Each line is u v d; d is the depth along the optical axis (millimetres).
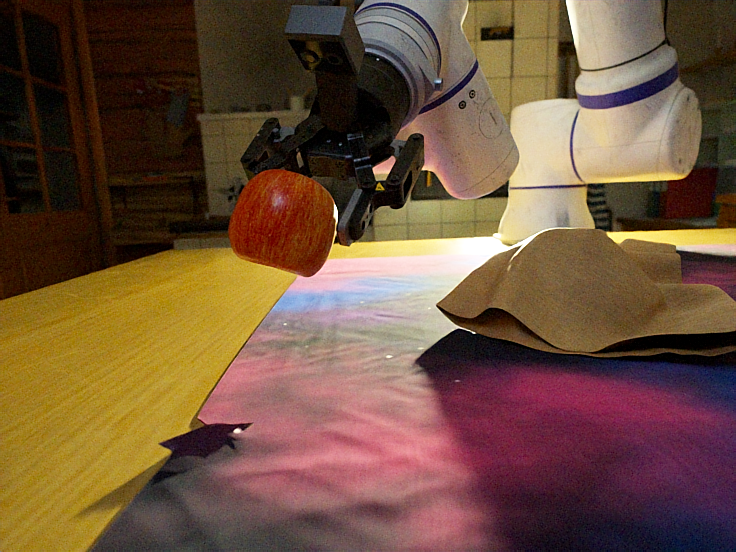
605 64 772
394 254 927
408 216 2084
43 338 445
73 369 359
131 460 230
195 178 2768
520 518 178
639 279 380
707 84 2740
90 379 338
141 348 404
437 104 480
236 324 467
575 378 303
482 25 1943
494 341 382
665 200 2682
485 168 530
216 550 168
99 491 207
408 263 800
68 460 233
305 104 2767
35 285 2304
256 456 227
